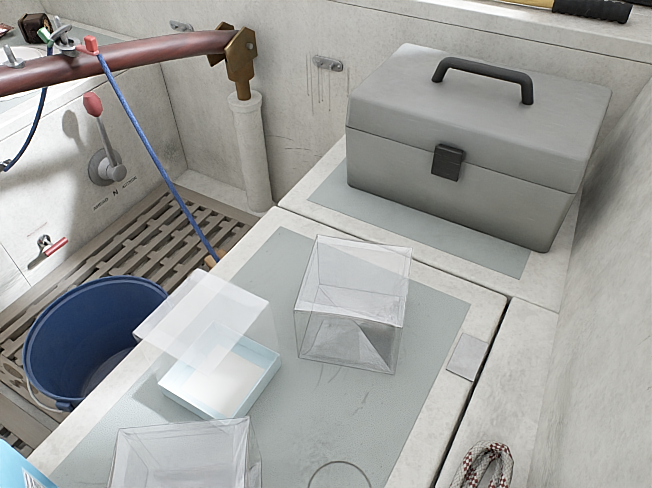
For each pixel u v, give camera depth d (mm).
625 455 367
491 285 690
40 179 1121
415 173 748
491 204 713
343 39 976
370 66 983
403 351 617
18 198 1091
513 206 695
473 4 834
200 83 1271
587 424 443
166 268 1214
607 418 415
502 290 684
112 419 564
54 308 860
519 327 639
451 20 846
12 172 1059
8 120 1017
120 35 1294
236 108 1135
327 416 561
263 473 519
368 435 544
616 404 412
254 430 551
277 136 1248
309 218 800
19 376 1016
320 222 792
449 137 679
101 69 781
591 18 784
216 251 1189
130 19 1254
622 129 765
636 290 472
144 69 1265
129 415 567
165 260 1243
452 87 732
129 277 895
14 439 925
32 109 1049
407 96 717
